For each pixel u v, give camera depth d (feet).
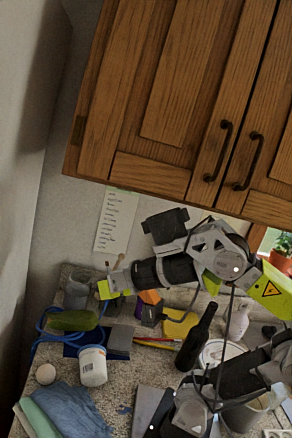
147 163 1.370
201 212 2.655
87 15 1.947
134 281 1.340
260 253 3.102
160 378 1.974
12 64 1.075
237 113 1.314
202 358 2.203
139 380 1.906
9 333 2.201
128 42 1.154
